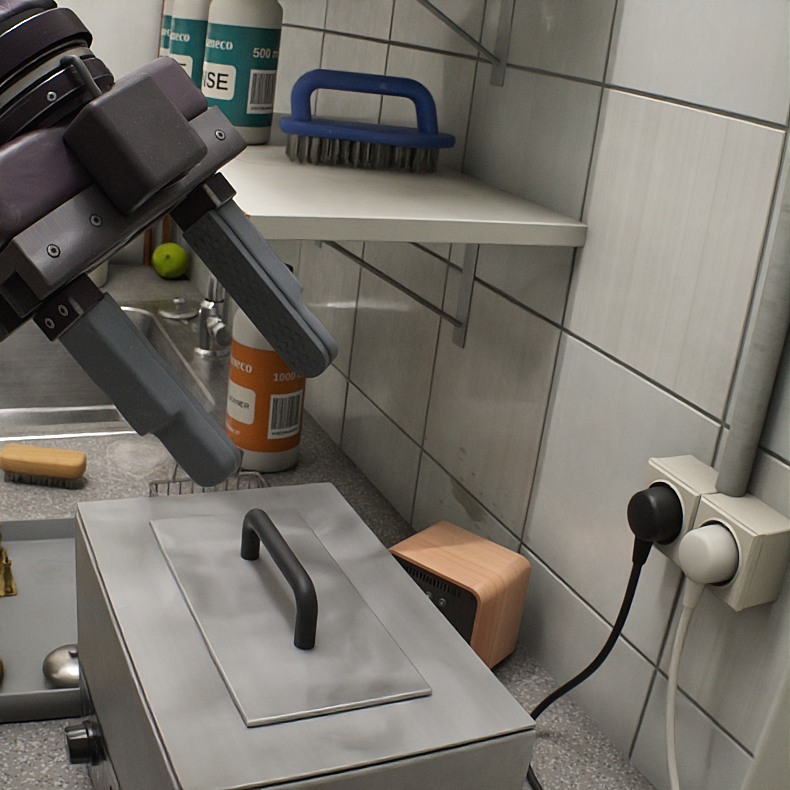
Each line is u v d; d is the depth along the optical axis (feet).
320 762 1.425
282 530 2.037
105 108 1.016
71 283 1.047
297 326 1.263
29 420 5.296
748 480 2.116
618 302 2.527
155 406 1.080
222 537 1.977
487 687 1.650
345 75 2.929
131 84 1.052
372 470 3.889
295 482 3.814
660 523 2.140
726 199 2.166
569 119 2.669
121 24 5.810
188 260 6.137
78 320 1.058
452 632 1.793
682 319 2.317
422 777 1.496
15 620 2.715
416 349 3.522
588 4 2.560
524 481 2.947
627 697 2.537
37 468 3.452
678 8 2.255
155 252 6.049
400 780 1.478
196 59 3.356
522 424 2.946
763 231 2.072
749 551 1.974
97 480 3.603
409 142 2.972
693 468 2.234
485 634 2.697
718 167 2.181
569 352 2.724
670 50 2.293
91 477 3.617
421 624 1.805
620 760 2.526
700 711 2.291
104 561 1.850
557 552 2.807
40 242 0.993
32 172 1.010
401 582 1.932
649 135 2.383
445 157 3.283
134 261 6.397
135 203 1.054
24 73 1.031
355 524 2.126
